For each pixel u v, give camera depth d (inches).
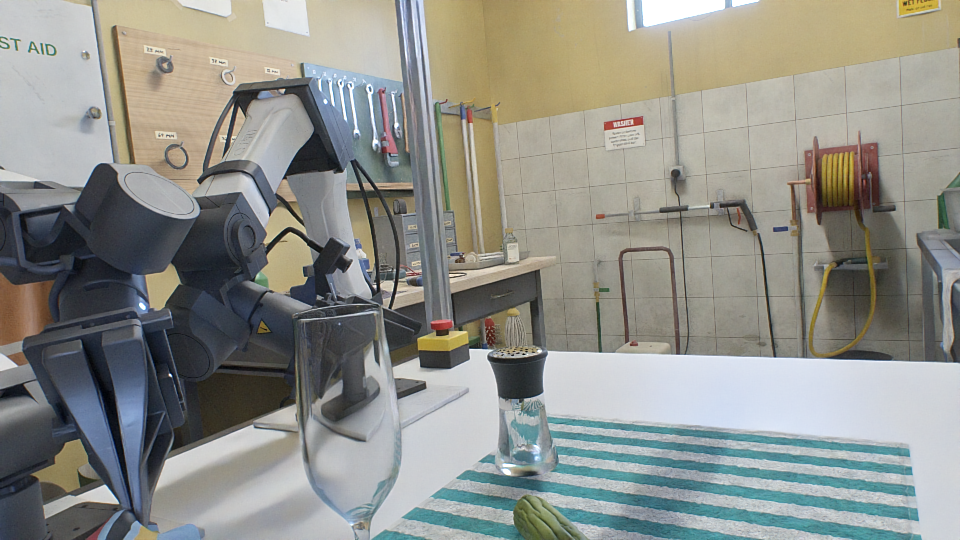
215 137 28.70
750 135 120.57
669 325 132.64
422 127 49.89
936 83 105.58
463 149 136.54
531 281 109.14
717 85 122.40
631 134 131.51
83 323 15.63
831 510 21.03
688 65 124.58
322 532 23.10
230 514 25.29
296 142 30.25
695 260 128.42
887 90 109.04
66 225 18.28
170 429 17.87
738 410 31.83
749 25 118.39
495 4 143.45
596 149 135.86
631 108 131.11
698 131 125.14
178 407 17.82
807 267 118.47
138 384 15.74
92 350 15.59
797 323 118.39
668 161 128.70
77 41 64.85
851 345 107.34
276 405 92.39
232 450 32.79
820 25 112.77
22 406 21.21
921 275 102.70
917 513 20.36
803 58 114.69
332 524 23.65
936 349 110.04
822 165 104.19
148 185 18.17
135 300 18.07
